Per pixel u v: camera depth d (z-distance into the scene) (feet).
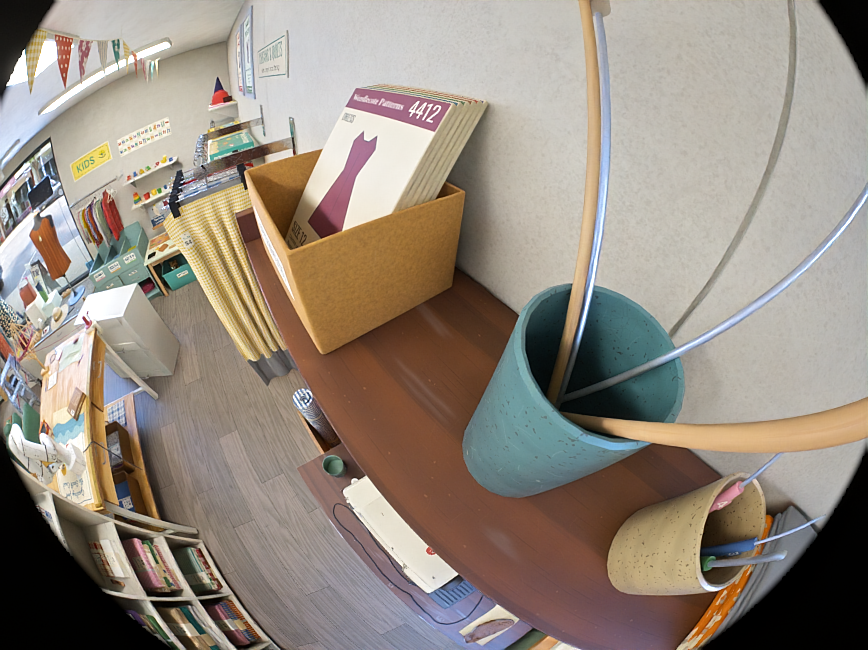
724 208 0.362
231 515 3.294
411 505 0.474
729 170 0.327
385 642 1.729
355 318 0.757
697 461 0.478
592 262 0.389
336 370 0.722
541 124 0.622
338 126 0.939
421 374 0.739
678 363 0.295
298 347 0.761
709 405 0.468
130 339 4.214
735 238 0.369
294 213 1.092
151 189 6.625
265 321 3.597
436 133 0.655
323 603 2.296
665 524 0.262
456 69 0.728
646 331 0.369
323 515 3.872
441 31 0.693
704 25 0.222
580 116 0.537
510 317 0.916
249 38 2.605
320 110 1.565
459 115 0.668
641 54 0.362
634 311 0.383
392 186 0.718
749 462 0.334
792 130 0.174
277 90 2.210
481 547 0.400
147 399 4.577
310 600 2.283
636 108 0.432
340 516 2.332
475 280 1.062
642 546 0.265
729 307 0.400
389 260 0.724
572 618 0.216
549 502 0.476
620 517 0.414
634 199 0.521
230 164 1.896
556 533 0.412
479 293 0.992
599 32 0.315
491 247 0.933
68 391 1.672
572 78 0.505
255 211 0.863
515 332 0.336
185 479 3.492
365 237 0.631
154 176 6.508
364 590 2.722
